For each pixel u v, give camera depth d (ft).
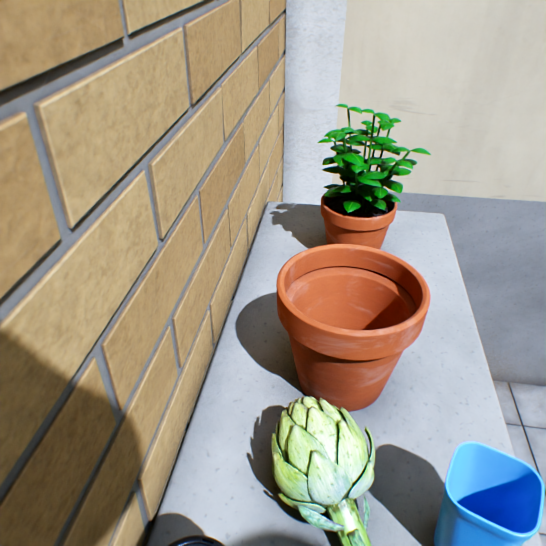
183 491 1.499
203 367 1.866
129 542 1.264
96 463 1.050
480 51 3.199
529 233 3.887
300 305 1.793
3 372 0.704
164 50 1.193
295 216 2.949
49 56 0.742
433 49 3.229
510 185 3.683
